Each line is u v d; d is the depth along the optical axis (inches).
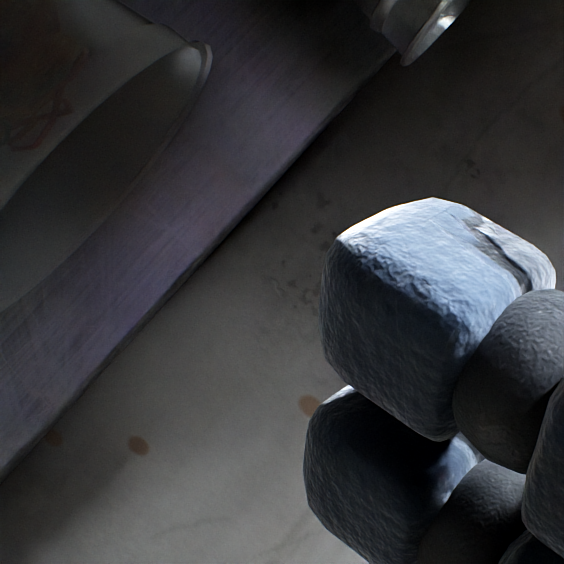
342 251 3.19
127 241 12.82
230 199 13.11
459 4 12.68
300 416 13.77
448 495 3.54
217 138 13.10
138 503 13.28
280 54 13.31
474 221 3.31
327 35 13.45
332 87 13.45
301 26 13.38
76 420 13.14
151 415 13.35
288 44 13.34
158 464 13.35
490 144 14.48
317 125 13.39
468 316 2.99
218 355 13.56
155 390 13.37
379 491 3.55
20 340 12.50
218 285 13.59
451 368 3.06
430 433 3.25
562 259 14.66
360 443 3.58
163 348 13.41
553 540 3.02
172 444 13.39
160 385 13.38
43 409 12.54
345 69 13.49
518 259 3.19
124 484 13.25
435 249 3.15
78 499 13.12
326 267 3.29
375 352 3.21
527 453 3.04
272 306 13.73
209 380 13.52
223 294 13.60
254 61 13.23
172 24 13.02
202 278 13.54
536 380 2.94
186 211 12.99
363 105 14.09
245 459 13.59
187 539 13.40
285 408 13.73
